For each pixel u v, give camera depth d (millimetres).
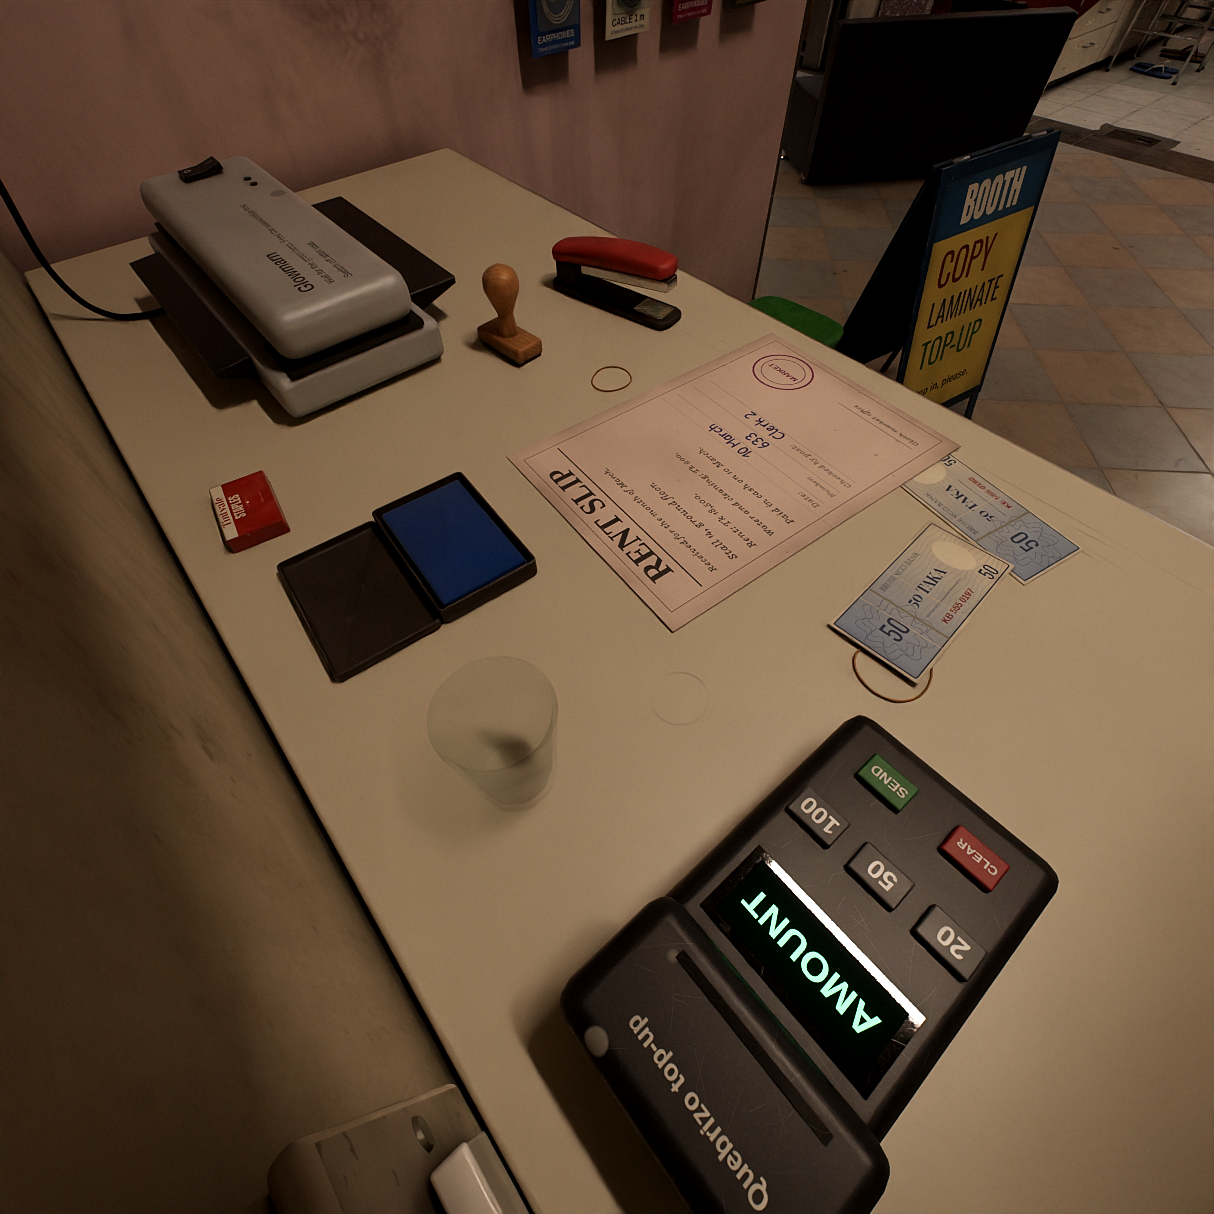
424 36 793
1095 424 1832
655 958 217
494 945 279
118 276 659
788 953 238
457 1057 255
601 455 472
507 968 273
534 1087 248
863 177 2933
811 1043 222
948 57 2493
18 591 177
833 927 244
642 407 507
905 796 271
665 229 1263
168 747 205
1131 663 358
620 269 558
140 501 460
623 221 1182
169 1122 102
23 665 153
